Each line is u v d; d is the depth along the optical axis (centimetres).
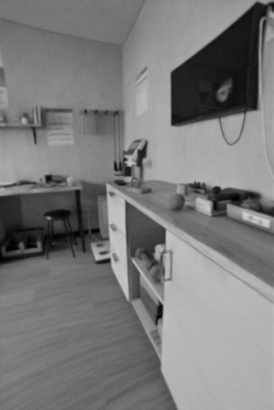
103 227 231.1
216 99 84.8
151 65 153.7
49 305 123.6
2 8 162.5
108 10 162.3
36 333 101.9
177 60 118.7
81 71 207.9
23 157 204.0
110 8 160.1
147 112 171.1
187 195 98.6
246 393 35.0
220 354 40.9
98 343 97.0
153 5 139.8
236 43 70.6
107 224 232.3
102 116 228.1
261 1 66.4
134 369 83.8
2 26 173.8
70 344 96.0
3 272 159.0
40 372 82.7
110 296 135.0
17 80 186.2
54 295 133.8
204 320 45.9
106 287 145.2
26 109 195.2
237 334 35.8
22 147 201.5
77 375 81.4
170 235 59.8
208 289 43.9
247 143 78.9
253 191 78.7
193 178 118.4
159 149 156.9
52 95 202.1
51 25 179.5
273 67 64.1
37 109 188.3
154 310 98.2
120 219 116.6
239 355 35.6
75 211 239.0
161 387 76.7
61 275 158.8
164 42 130.6
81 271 166.0
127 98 218.4
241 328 34.7
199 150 110.2
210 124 98.9
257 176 76.1
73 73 205.2
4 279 149.4
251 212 53.1
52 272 162.6
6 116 189.2
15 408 72.4
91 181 239.3
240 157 83.4
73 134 219.8
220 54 78.6
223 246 42.9
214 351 42.8
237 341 35.9
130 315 117.3
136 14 167.3
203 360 47.3
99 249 195.1
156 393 74.8
